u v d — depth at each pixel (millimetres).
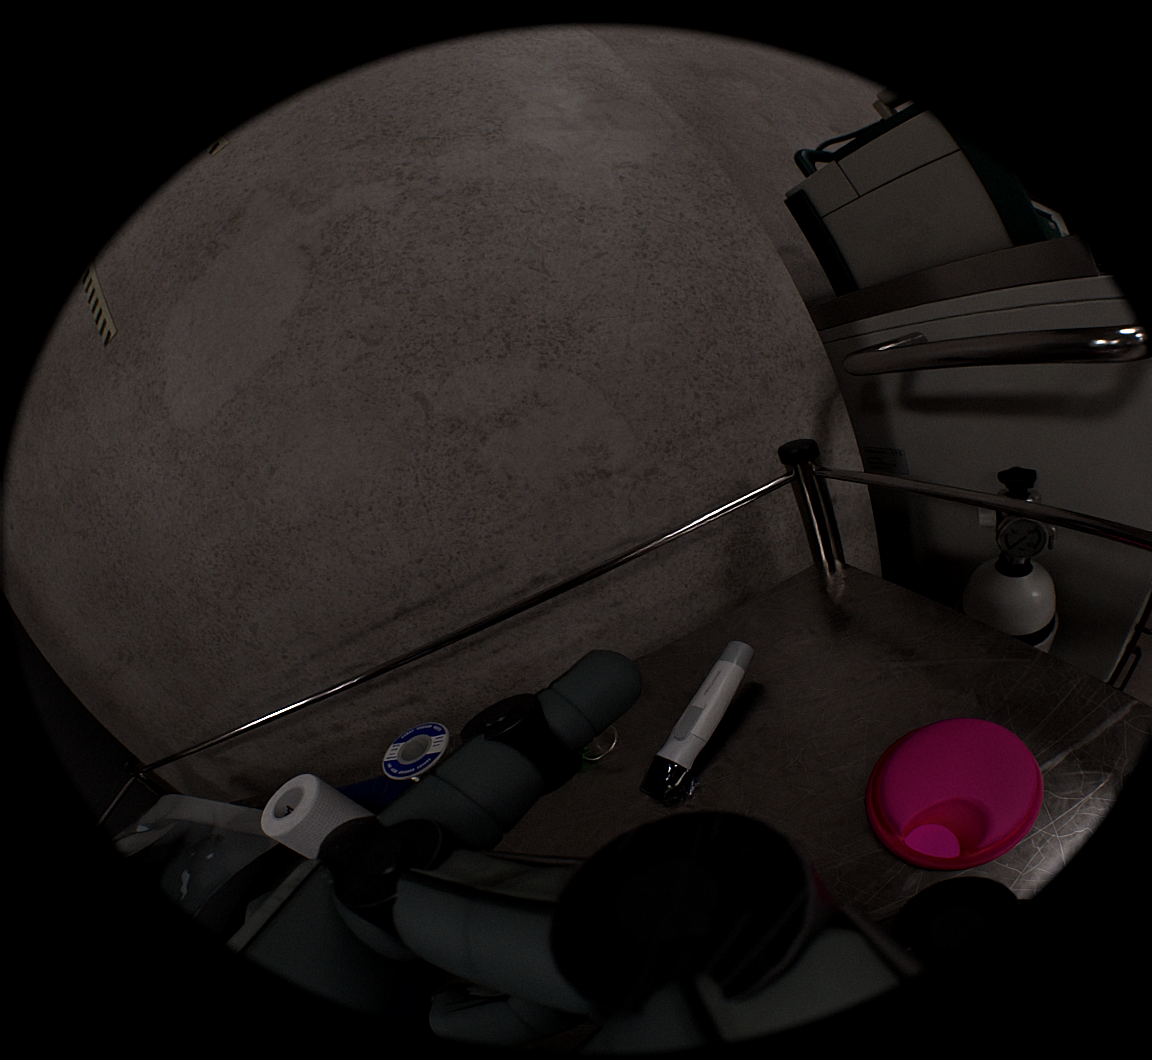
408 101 136
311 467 234
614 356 257
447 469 258
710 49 239
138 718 244
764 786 131
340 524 252
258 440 218
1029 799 57
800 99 306
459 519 271
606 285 238
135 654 228
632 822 139
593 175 201
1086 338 78
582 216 214
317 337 206
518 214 205
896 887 65
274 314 190
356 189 167
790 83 286
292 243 172
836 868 83
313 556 254
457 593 288
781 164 369
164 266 139
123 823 181
